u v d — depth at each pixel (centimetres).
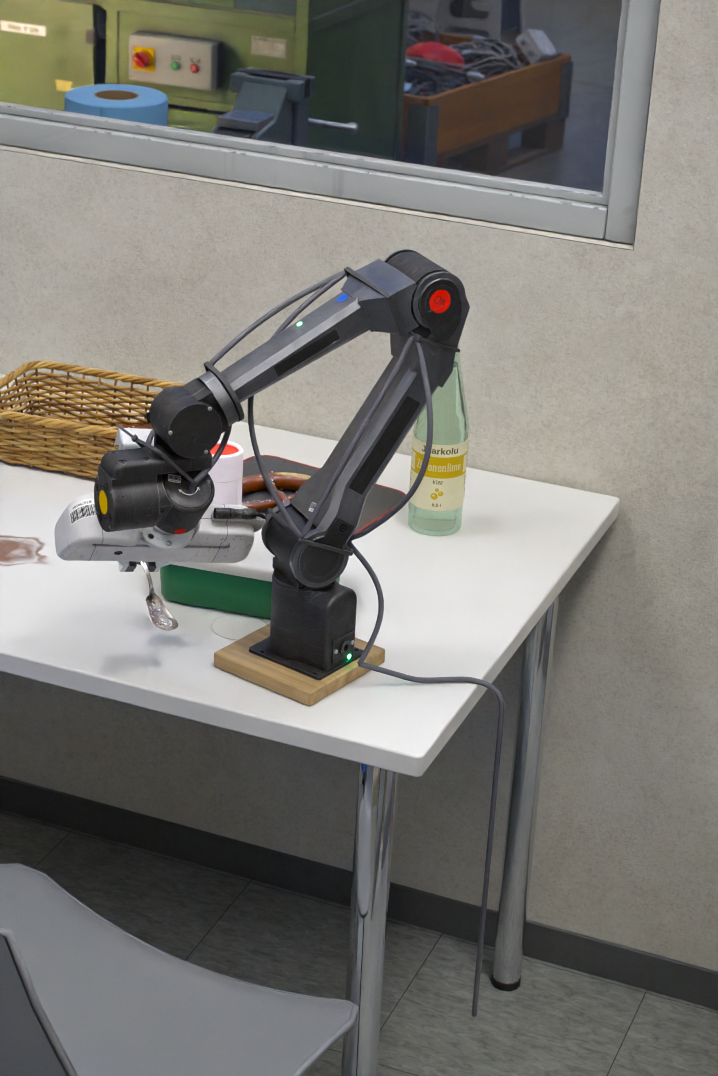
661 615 264.4
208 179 267.4
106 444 252.0
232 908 299.1
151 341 278.4
